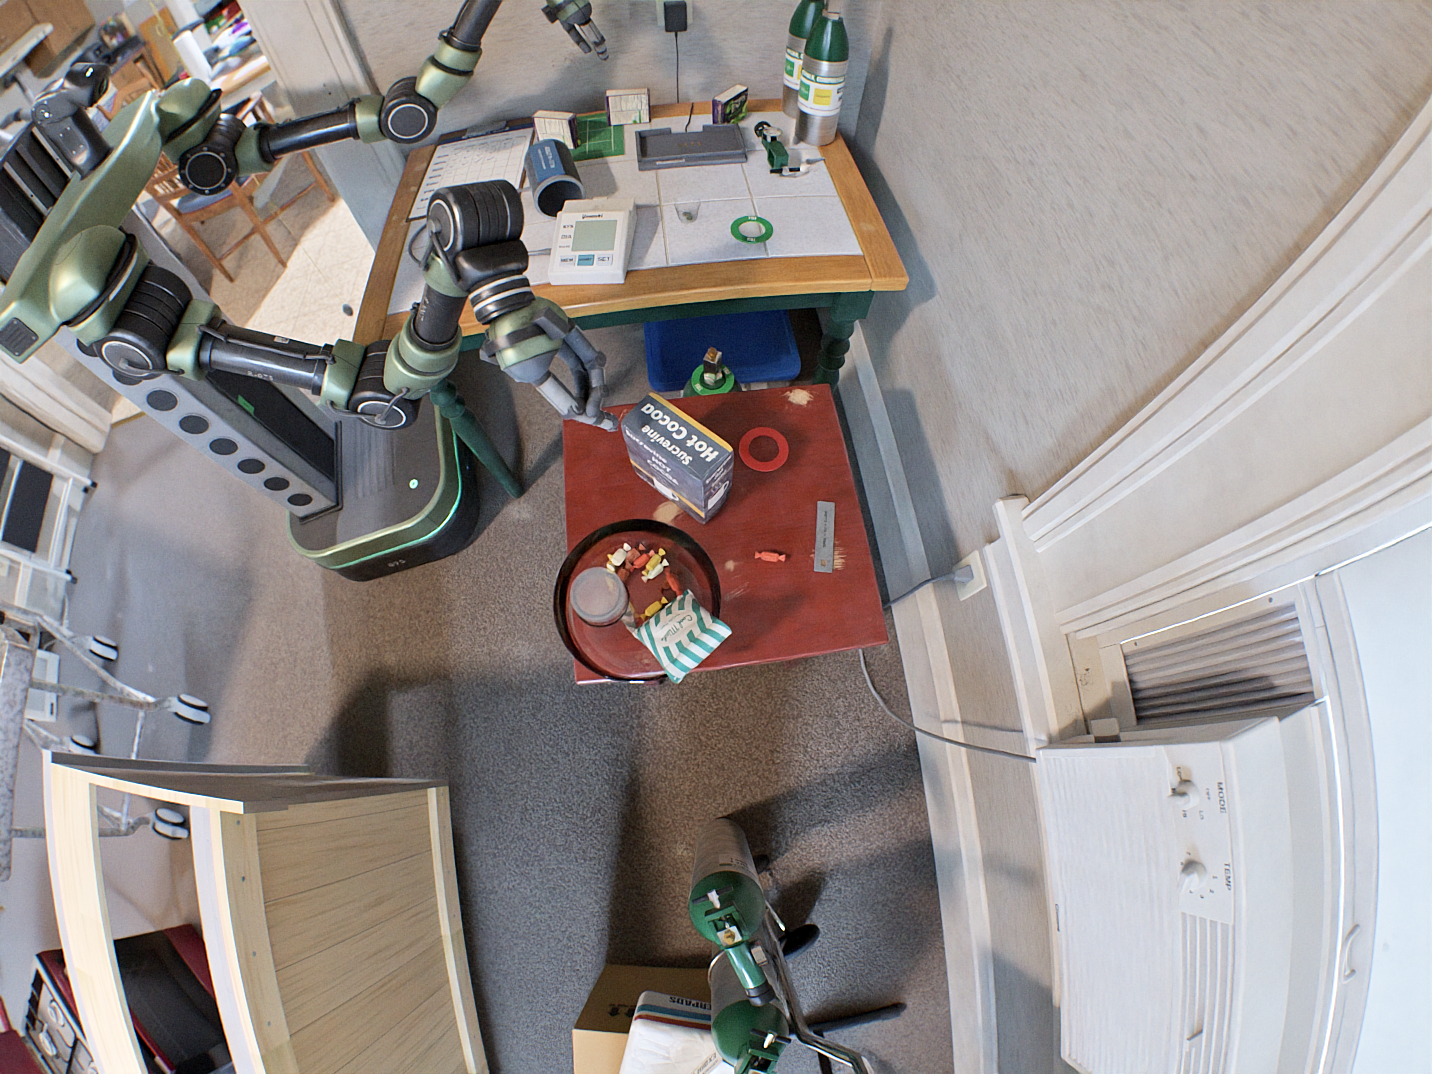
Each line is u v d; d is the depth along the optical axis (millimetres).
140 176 438
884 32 859
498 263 465
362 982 681
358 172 1013
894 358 1227
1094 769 515
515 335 483
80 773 490
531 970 1108
